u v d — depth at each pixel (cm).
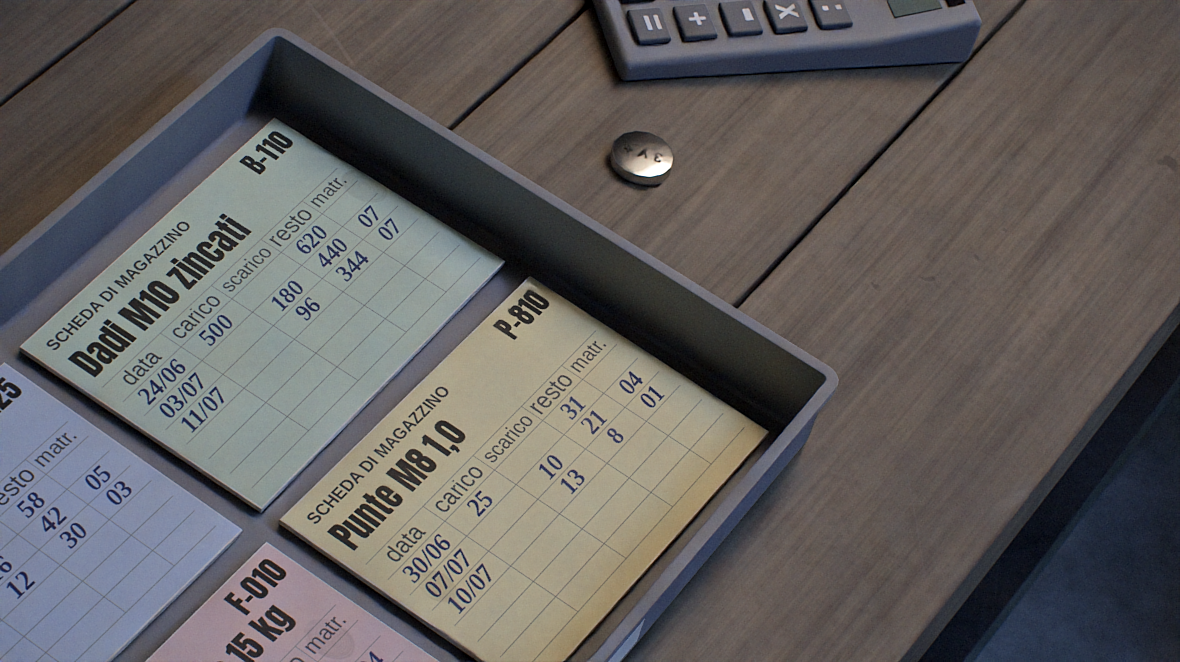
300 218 112.3
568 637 102.4
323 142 115.5
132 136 114.3
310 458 105.3
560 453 107.4
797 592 106.2
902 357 114.2
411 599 102.3
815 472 109.9
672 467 107.9
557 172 117.0
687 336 111.1
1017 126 123.4
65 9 118.0
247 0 120.0
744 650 104.2
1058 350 115.8
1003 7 127.8
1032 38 127.0
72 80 115.6
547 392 109.1
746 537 107.4
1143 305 118.2
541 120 118.6
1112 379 115.4
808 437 110.8
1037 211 120.4
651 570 105.4
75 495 102.5
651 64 120.3
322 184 113.5
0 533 100.9
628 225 115.9
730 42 121.4
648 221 116.2
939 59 124.3
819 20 122.6
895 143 121.5
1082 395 114.6
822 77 123.1
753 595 105.8
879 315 115.3
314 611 101.2
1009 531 111.9
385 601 102.6
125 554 101.3
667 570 101.4
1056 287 117.9
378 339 109.2
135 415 105.1
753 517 108.0
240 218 111.7
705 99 121.0
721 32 121.7
